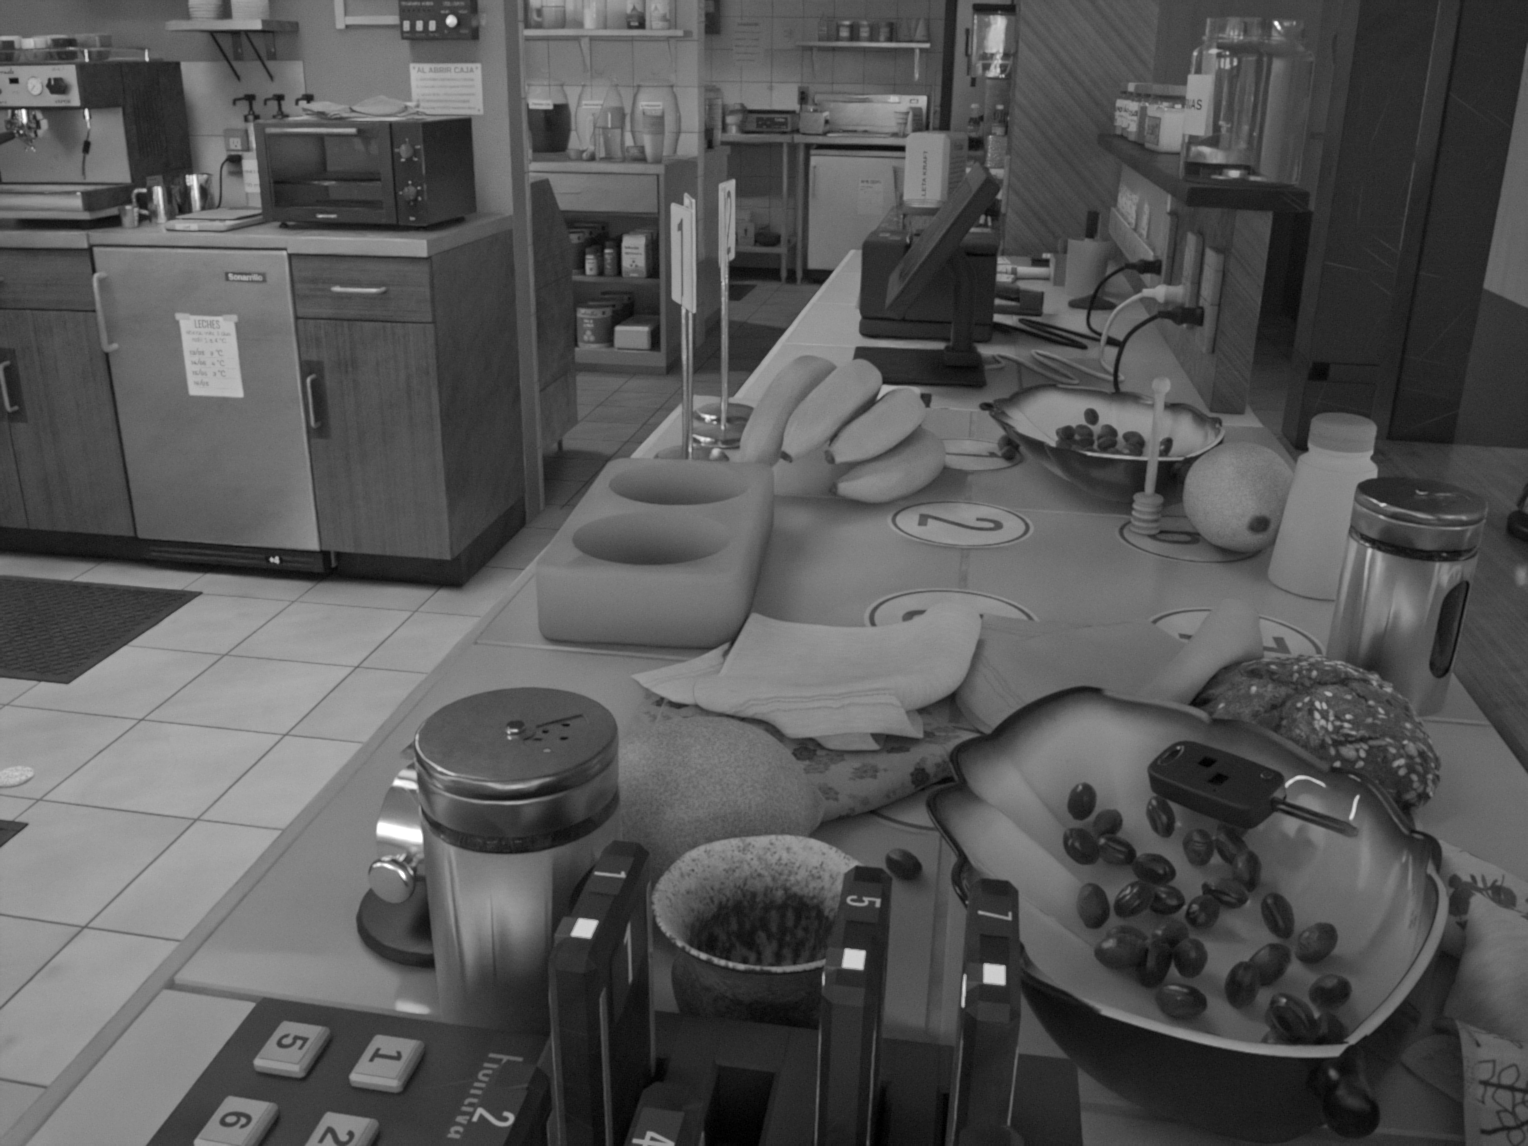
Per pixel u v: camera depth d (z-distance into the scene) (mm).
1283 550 818
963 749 534
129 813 2357
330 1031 388
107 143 3298
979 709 647
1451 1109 404
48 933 2022
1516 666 717
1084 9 2568
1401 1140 394
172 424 3303
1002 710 642
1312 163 7069
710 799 467
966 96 6836
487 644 730
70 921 2053
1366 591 648
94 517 3442
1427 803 580
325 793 575
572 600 719
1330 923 454
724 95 8514
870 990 282
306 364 3185
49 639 3058
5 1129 1638
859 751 600
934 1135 335
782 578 828
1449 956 477
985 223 3488
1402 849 479
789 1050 364
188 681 2868
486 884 388
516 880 387
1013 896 315
